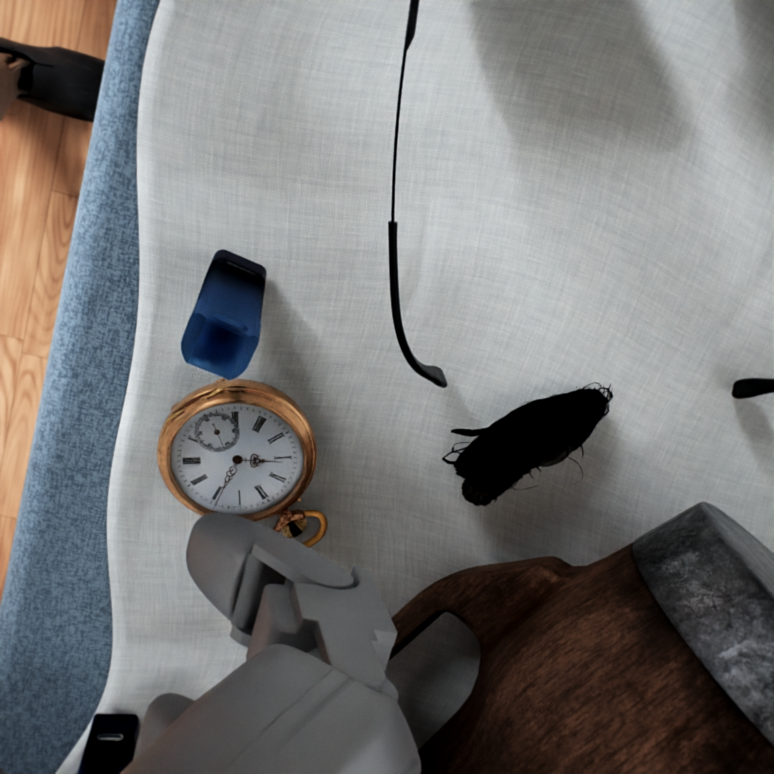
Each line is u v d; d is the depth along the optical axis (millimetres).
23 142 1082
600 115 261
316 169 260
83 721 333
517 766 242
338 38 246
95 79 1035
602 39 252
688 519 263
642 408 300
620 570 262
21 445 1238
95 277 268
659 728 223
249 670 162
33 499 297
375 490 303
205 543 239
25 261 1138
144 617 315
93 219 262
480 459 289
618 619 245
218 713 149
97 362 278
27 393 1209
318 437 294
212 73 247
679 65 257
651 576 249
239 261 261
